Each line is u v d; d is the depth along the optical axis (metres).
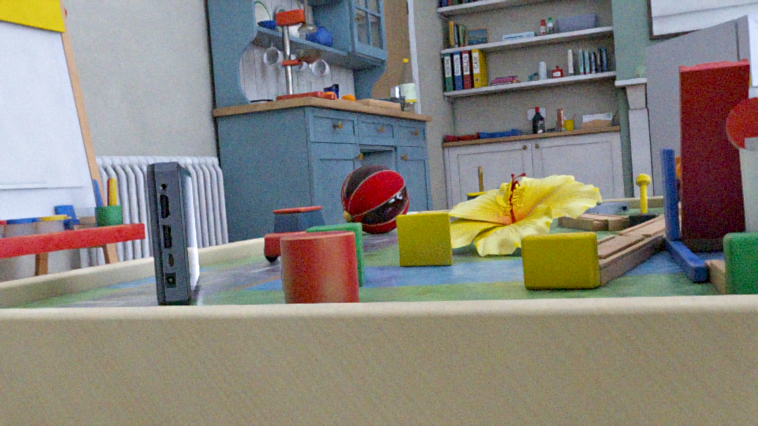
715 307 0.271
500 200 0.741
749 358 0.268
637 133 5.894
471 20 6.730
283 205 3.398
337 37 4.340
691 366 0.275
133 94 3.033
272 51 3.667
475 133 6.772
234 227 3.495
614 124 6.296
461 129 6.816
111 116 2.913
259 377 0.340
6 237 1.940
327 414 0.328
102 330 0.370
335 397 0.327
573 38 6.340
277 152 3.395
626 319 0.282
